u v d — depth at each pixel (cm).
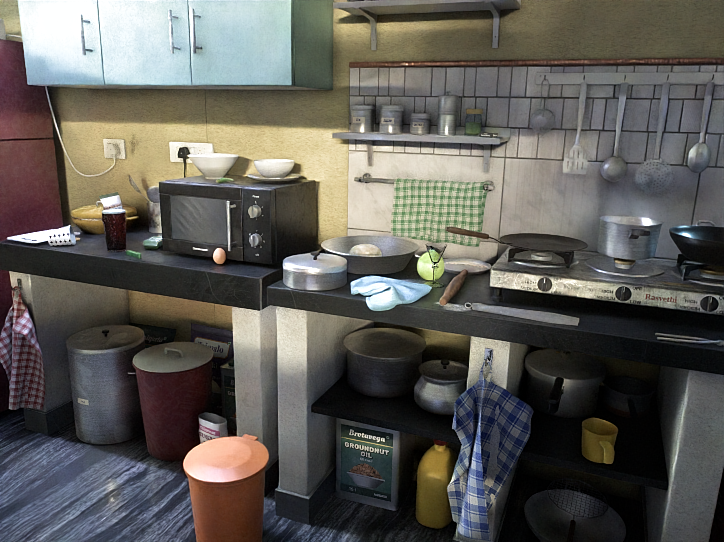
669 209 193.3
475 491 166.8
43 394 250.5
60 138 269.5
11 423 263.4
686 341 145.1
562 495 203.3
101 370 240.1
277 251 207.7
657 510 172.6
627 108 191.4
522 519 207.8
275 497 205.4
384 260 196.7
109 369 241.0
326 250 203.7
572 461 167.1
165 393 228.1
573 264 179.0
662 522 160.6
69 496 214.9
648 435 181.6
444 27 207.5
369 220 233.4
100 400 243.1
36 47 236.2
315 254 187.0
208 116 251.0
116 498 214.4
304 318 185.7
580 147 195.2
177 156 259.7
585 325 156.3
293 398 194.2
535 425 186.1
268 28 197.6
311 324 189.0
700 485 152.6
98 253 222.3
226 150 251.5
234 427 250.6
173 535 196.4
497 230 215.6
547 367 192.4
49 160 273.4
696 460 151.6
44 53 235.3
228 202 201.1
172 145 260.0
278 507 205.9
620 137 193.9
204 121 252.3
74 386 245.1
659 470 163.7
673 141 188.6
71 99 276.4
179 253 224.9
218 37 205.3
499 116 206.6
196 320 278.1
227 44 204.6
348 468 213.0
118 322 286.2
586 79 190.6
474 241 215.6
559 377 186.9
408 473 222.7
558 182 204.1
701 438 149.9
